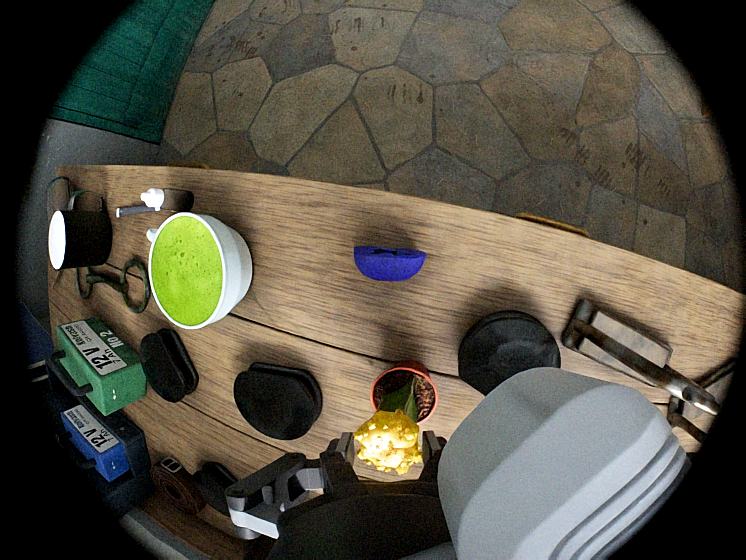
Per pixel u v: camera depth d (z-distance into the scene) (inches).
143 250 13.61
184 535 12.99
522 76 39.61
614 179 38.29
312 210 11.66
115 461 12.69
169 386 12.21
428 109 42.89
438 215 10.85
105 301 14.77
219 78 49.00
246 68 47.78
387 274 9.78
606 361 9.30
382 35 42.95
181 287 10.02
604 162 38.39
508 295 10.60
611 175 38.34
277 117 47.24
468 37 40.49
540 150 40.37
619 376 9.89
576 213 40.10
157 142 51.67
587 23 35.61
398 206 11.07
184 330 13.36
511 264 10.50
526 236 10.33
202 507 14.20
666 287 9.24
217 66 48.94
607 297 9.86
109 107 36.56
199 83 49.95
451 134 42.63
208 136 50.12
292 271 11.99
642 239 38.02
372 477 12.15
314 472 5.64
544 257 10.26
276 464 5.30
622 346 6.85
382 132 44.38
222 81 48.89
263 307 12.36
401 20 42.12
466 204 43.07
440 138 42.98
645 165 36.76
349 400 11.99
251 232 12.21
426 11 41.17
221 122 49.31
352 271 11.55
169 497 14.16
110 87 34.80
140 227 13.57
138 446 14.45
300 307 12.04
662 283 9.28
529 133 40.44
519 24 38.45
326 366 12.05
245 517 3.74
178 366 12.46
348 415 12.06
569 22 36.41
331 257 11.66
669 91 33.53
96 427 13.50
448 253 10.88
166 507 14.69
